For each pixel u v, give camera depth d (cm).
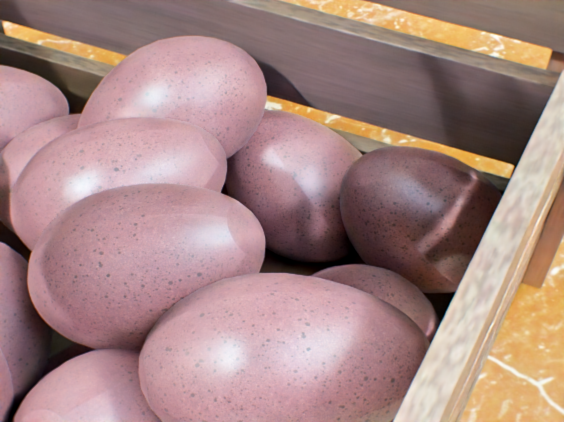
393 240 42.3
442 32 61.7
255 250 34.2
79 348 40.8
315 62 45.7
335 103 47.3
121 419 32.4
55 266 34.2
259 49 46.4
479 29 40.9
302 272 49.4
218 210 33.8
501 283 27.3
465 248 42.5
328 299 30.8
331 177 45.7
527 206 28.9
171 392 30.4
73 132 40.1
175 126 39.8
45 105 50.4
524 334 49.0
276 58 46.4
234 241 33.6
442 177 42.2
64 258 34.0
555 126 30.7
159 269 33.1
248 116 44.1
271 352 29.6
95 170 38.5
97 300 33.6
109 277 33.3
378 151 42.9
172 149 39.0
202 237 33.3
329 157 46.1
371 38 43.4
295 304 30.4
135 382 33.3
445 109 45.1
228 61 43.6
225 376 29.6
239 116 43.7
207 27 46.5
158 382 30.6
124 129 39.4
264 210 46.1
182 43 43.8
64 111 51.6
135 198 34.3
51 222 35.7
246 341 29.7
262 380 29.4
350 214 43.0
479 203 42.6
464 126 45.4
